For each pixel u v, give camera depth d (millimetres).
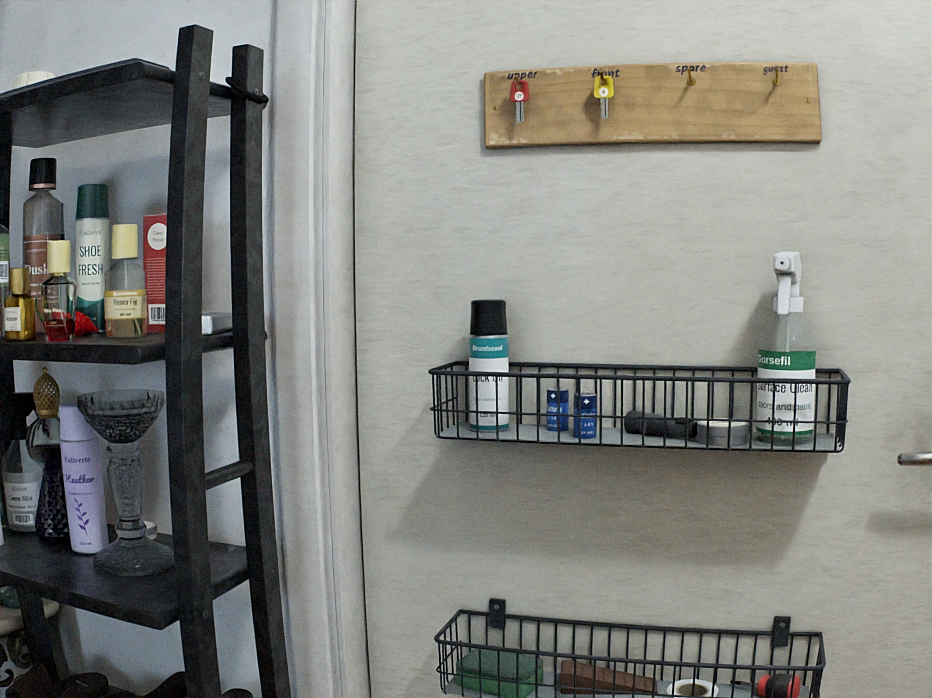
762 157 973
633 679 960
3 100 863
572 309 1055
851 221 949
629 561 1059
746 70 958
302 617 1113
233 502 1144
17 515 1075
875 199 938
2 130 972
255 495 990
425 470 1127
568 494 1075
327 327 1081
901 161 924
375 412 1141
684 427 955
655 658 1058
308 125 1054
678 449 1031
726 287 999
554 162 1046
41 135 1052
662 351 1027
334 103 1068
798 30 945
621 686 1019
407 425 1129
